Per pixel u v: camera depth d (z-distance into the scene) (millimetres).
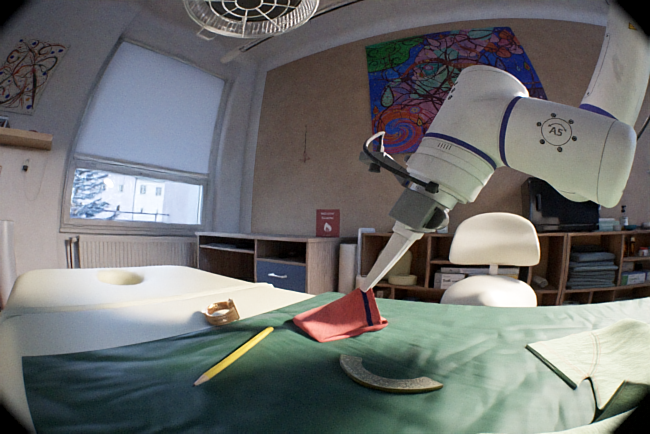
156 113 1841
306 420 129
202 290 503
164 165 1967
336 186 2098
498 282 853
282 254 1647
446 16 1568
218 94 2386
